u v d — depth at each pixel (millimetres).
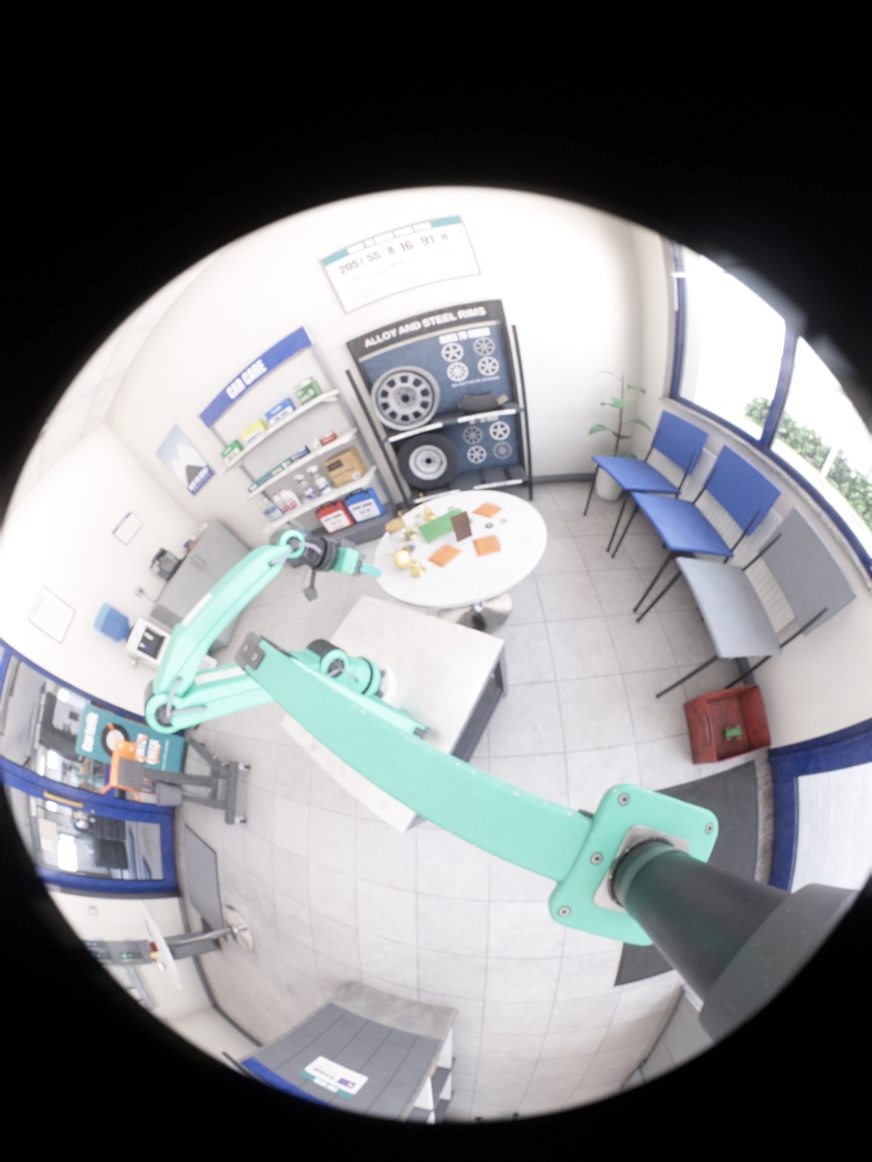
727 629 522
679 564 666
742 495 476
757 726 598
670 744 811
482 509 936
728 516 642
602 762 878
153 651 1280
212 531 1688
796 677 425
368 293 404
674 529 732
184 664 228
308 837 1018
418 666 704
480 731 941
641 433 1100
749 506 461
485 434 1432
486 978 530
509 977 514
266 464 1426
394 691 667
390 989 535
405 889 823
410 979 568
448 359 911
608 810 71
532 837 75
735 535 637
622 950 448
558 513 1562
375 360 877
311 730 118
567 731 976
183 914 718
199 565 1601
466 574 798
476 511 939
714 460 577
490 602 1329
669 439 752
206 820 1196
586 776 874
